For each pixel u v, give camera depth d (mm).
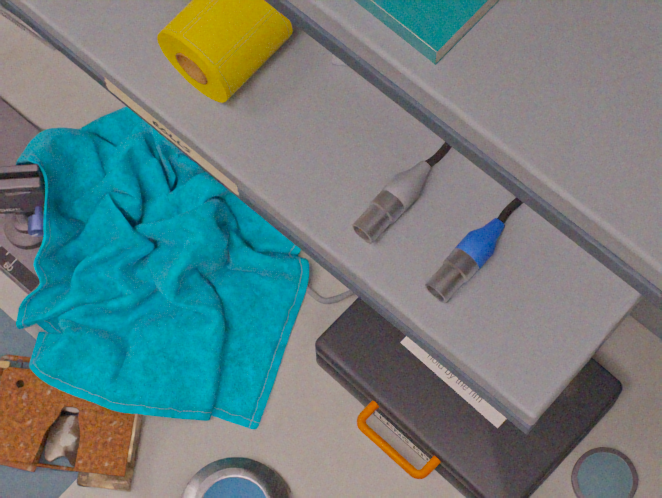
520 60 748
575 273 1052
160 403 1450
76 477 1459
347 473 1457
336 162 1080
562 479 1453
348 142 1084
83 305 1473
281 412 1477
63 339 1441
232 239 1501
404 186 1052
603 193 726
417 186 1055
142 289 1478
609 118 738
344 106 1093
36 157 1458
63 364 1452
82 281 1484
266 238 1522
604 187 727
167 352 1465
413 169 1061
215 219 1486
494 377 1030
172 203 1497
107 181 1493
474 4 744
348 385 1458
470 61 748
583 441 1464
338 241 1061
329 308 1509
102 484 1449
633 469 1447
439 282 1032
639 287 738
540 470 1403
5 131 1557
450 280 1032
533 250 1057
